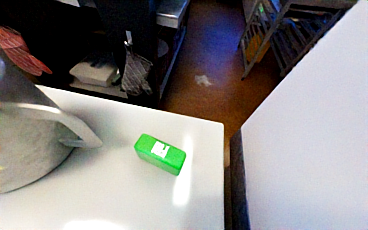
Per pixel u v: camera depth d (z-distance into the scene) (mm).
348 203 58
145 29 602
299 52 1295
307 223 71
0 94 78
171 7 660
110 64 1060
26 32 994
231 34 2308
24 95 90
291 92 97
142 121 159
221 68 1716
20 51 786
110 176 123
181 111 1259
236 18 2746
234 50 2012
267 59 1974
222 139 159
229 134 1178
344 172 60
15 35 716
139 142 114
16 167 97
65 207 109
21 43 744
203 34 2189
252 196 118
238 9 3061
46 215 105
